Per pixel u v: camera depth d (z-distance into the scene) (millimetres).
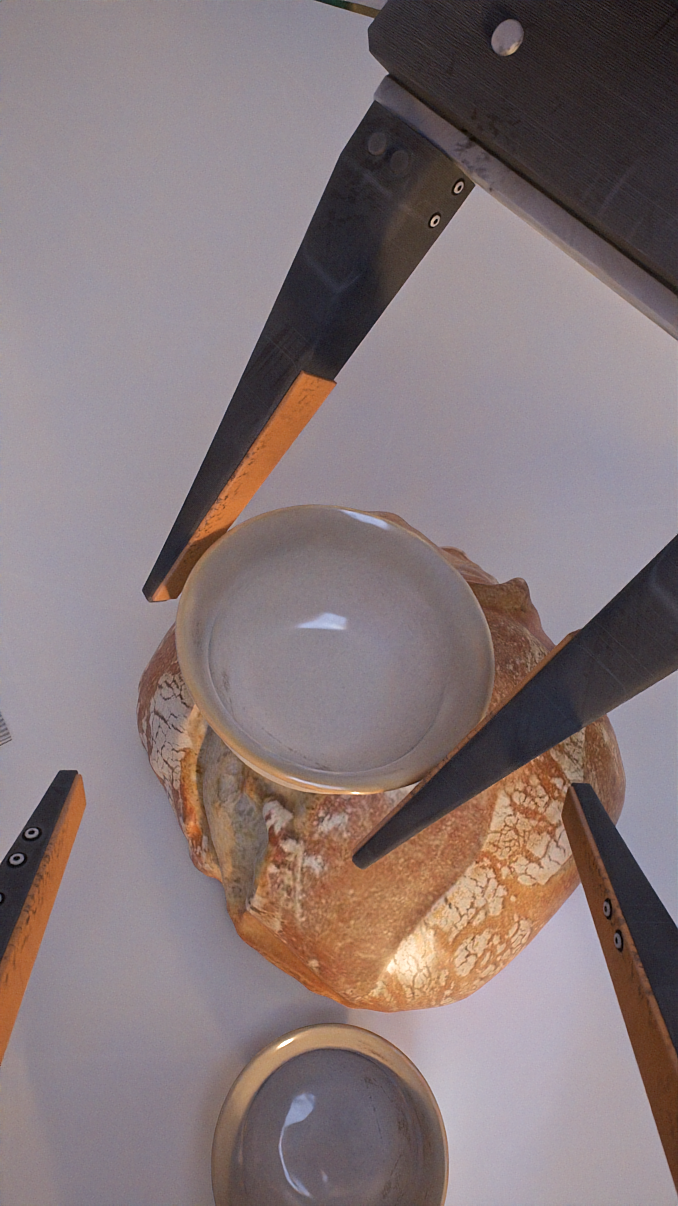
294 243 507
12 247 499
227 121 552
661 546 424
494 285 497
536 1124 315
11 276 489
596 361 474
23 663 387
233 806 289
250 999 330
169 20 597
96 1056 320
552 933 344
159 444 441
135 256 498
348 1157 302
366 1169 300
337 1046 296
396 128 164
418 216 169
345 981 278
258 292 489
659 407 462
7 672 385
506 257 507
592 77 137
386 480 436
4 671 385
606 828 162
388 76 170
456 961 283
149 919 342
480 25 147
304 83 571
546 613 406
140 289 487
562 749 294
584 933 344
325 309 177
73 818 165
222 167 533
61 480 430
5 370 459
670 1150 120
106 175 527
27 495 426
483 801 277
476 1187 306
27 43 581
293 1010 329
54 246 500
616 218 137
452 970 284
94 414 448
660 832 363
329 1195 296
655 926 141
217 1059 321
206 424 448
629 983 137
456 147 163
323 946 276
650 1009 129
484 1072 322
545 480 439
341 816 270
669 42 131
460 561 359
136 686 384
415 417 454
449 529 425
